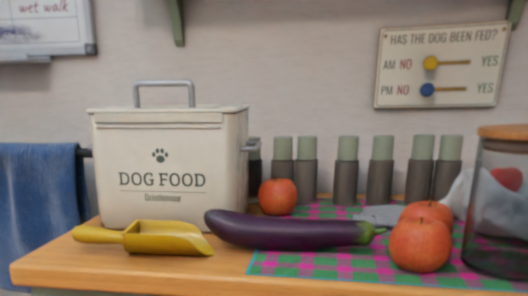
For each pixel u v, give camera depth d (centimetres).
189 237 62.4
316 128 90.1
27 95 100.0
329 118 89.1
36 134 102.6
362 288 49.8
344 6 82.6
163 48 91.2
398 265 52.8
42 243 100.3
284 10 84.7
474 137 85.1
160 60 92.0
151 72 93.1
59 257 59.9
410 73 82.7
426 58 79.2
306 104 89.1
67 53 93.7
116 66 94.2
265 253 59.5
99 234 60.1
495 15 78.7
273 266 55.1
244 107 69.0
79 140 100.9
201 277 53.3
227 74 90.3
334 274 52.6
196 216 67.6
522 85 81.1
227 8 86.5
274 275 52.6
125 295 58.0
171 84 65.1
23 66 98.1
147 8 89.4
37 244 99.9
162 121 63.6
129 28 91.3
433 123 85.7
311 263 55.8
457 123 85.0
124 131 65.3
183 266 56.0
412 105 84.3
